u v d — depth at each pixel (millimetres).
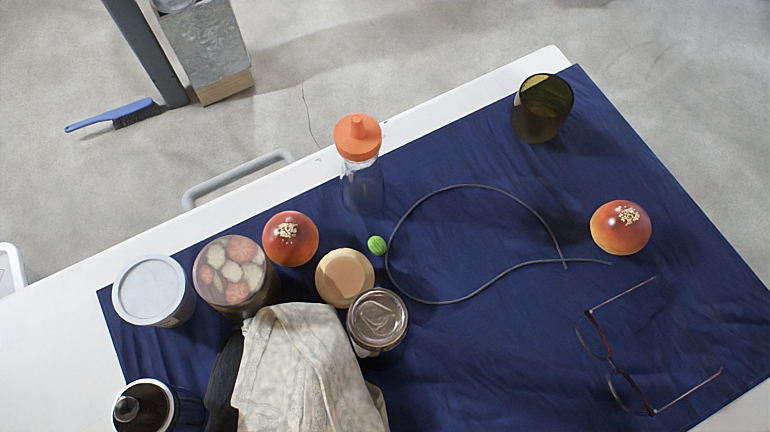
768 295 719
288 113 1872
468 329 708
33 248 1689
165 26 1528
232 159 1804
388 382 683
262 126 1853
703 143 1799
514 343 700
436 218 772
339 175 802
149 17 2057
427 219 771
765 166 1761
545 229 762
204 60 1705
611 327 706
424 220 771
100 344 709
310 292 731
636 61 1937
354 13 2047
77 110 1893
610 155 808
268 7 2066
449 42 1984
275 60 1965
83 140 1843
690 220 764
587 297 722
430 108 847
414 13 2042
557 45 1971
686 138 1808
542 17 2025
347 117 638
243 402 611
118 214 1730
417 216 773
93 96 1915
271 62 1961
